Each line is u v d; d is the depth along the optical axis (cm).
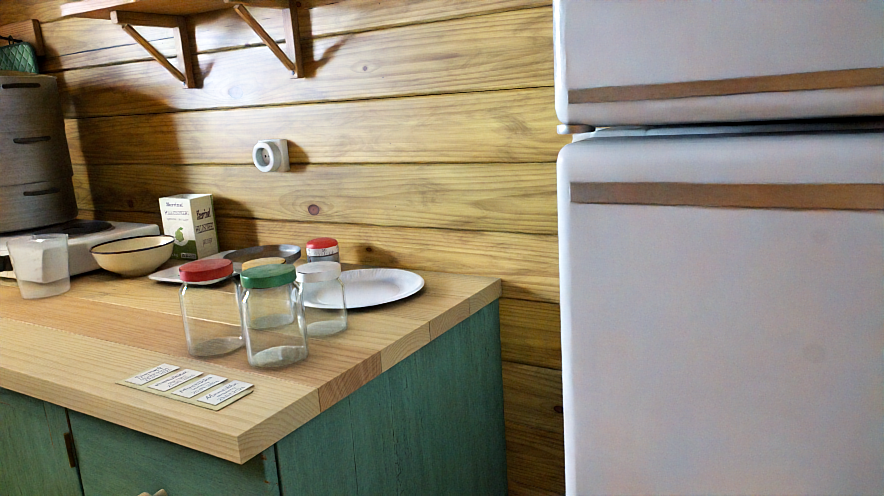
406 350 92.9
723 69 33.5
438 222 122.2
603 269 39.2
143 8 131.3
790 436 35.8
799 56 31.7
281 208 142.7
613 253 38.7
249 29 135.9
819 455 35.3
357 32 122.6
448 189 119.5
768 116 33.4
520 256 114.9
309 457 77.7
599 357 40.6
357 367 83.5
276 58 133.8
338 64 126.1
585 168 38.4
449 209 120.3
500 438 122.8
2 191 147.5
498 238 116.4
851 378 33.6
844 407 34.1
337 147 130.8
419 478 99.1
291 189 139.9
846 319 33.2
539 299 114.8
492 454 120.2
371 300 109.0
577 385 41.9
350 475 84.7
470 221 118.6
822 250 33.0
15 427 103.1
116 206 174.2
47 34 172.5
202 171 153.4
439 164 119.7
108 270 134.6
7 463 107.6
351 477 84.9
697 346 37.3
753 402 36.4
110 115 167.1
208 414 72.6
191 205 144.6
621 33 35.7
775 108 32.8
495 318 117.9
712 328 36.7
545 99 106.1
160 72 153.2
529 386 119.9
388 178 126.0
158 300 118.4
